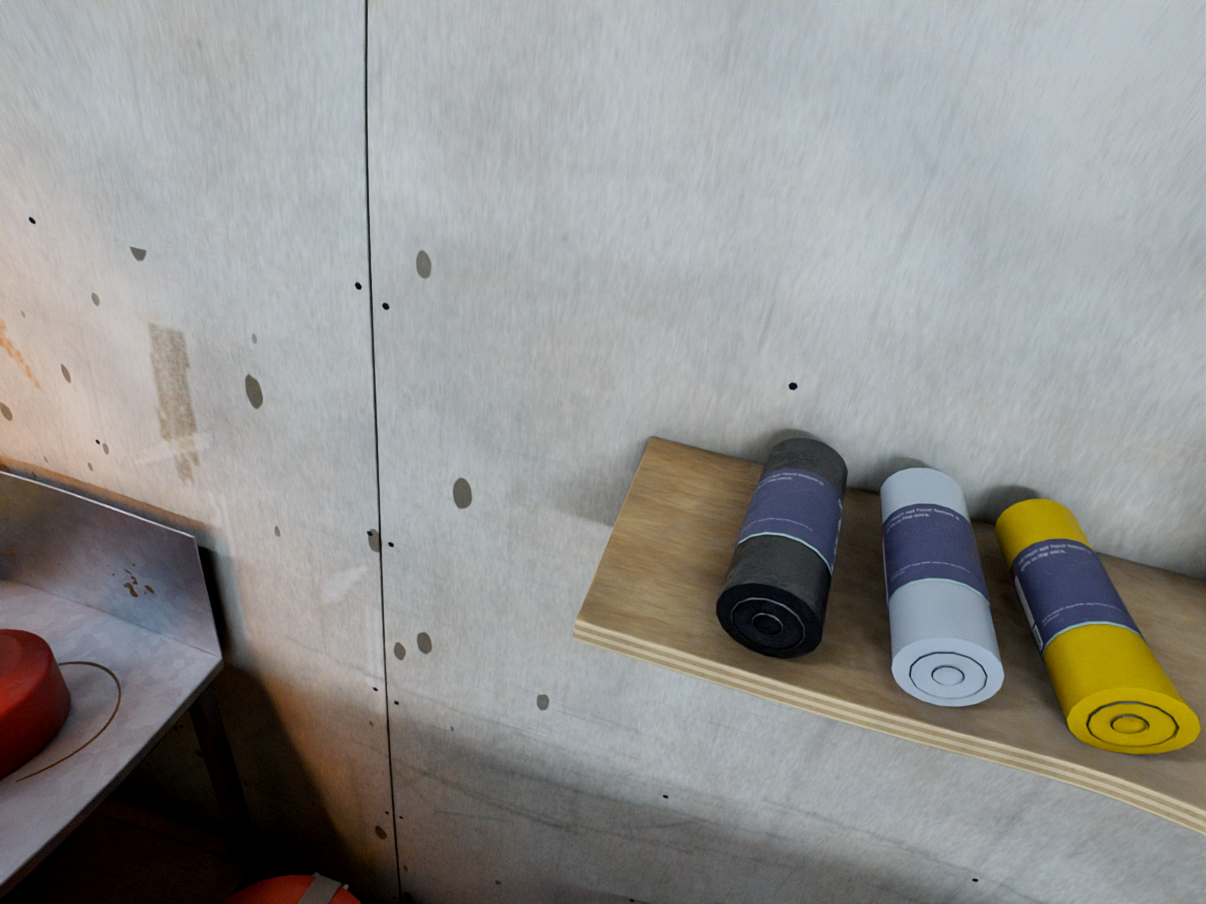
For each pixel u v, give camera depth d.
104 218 0.726
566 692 0.899
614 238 0.601
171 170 0.678
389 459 0.785
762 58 0.510
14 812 0.794
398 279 0.673
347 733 1.077
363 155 0.623
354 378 0.744
